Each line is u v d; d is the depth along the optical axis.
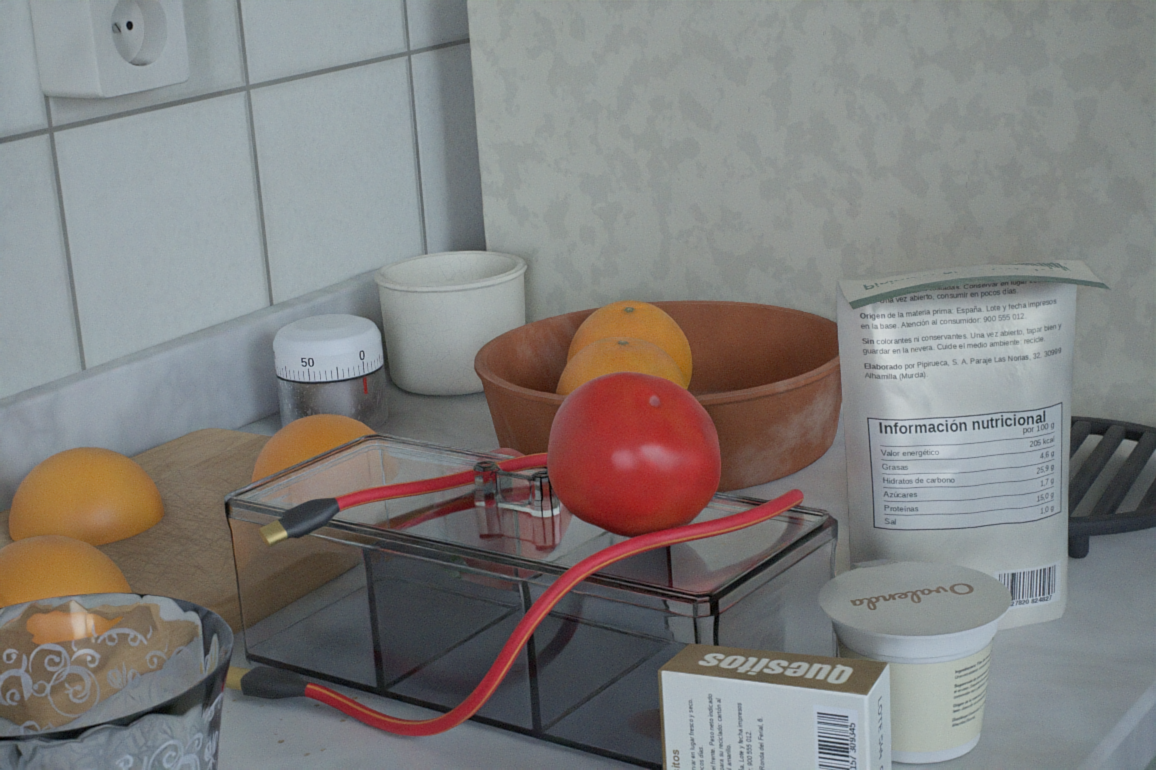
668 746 0.644
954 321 0.790
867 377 0.795
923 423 0.793
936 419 0.793
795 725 0.622
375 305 1.246
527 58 1.235
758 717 0.627
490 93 1.259
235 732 0.772
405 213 1.296
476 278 1.252
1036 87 1.052
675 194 1.200
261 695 0.788
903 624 0.692
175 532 0.942
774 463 1.000
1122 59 1.021
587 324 1.090
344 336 1.116
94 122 1.071
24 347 1.049
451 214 1.336
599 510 0.714
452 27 1.315
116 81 1.023
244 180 1.170
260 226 1.186
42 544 0.833
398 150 1.283
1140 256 1.044
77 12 1.008
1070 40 1.034
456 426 1.137
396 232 1.291
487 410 1.163
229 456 1.051
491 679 0.715
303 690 0.783
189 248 1.139
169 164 1.119
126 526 0.939
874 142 1.115
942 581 0.727
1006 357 0.791
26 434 1.027
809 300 1.166
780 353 1.125
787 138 1.145
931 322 0.791
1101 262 1.057
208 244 1.152
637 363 1.006
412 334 1.185
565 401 0.729
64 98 1.052
